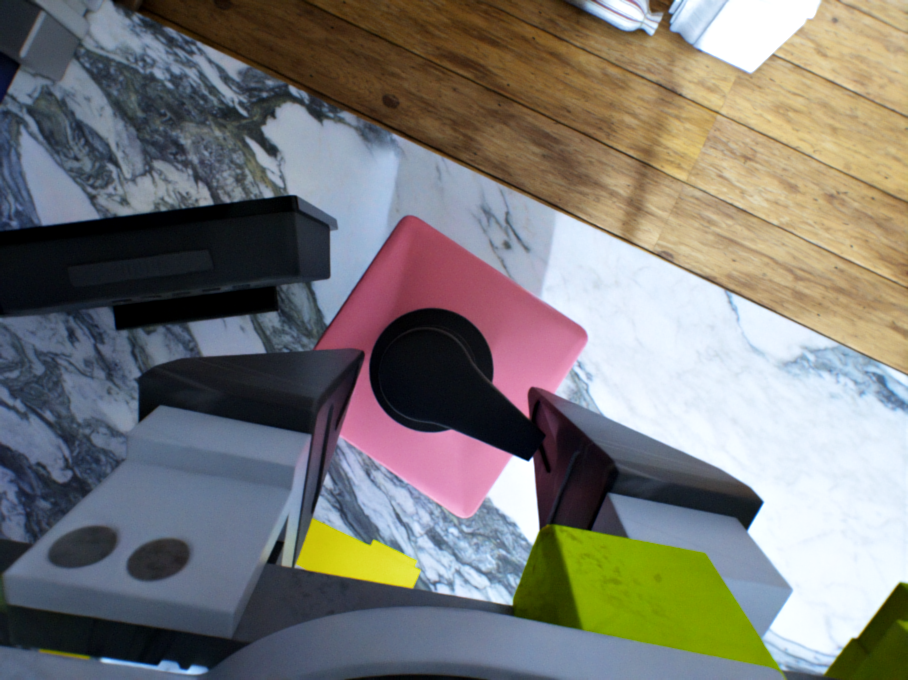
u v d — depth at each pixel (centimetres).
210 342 28.7
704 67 102.8
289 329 28.7
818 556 28.1
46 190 29.0
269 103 29.0
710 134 102.4
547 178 102.5
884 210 101.7
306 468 7.5
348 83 103.4
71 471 28.6
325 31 103.7
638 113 102.6
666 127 102.5
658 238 102.1
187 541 5.5
